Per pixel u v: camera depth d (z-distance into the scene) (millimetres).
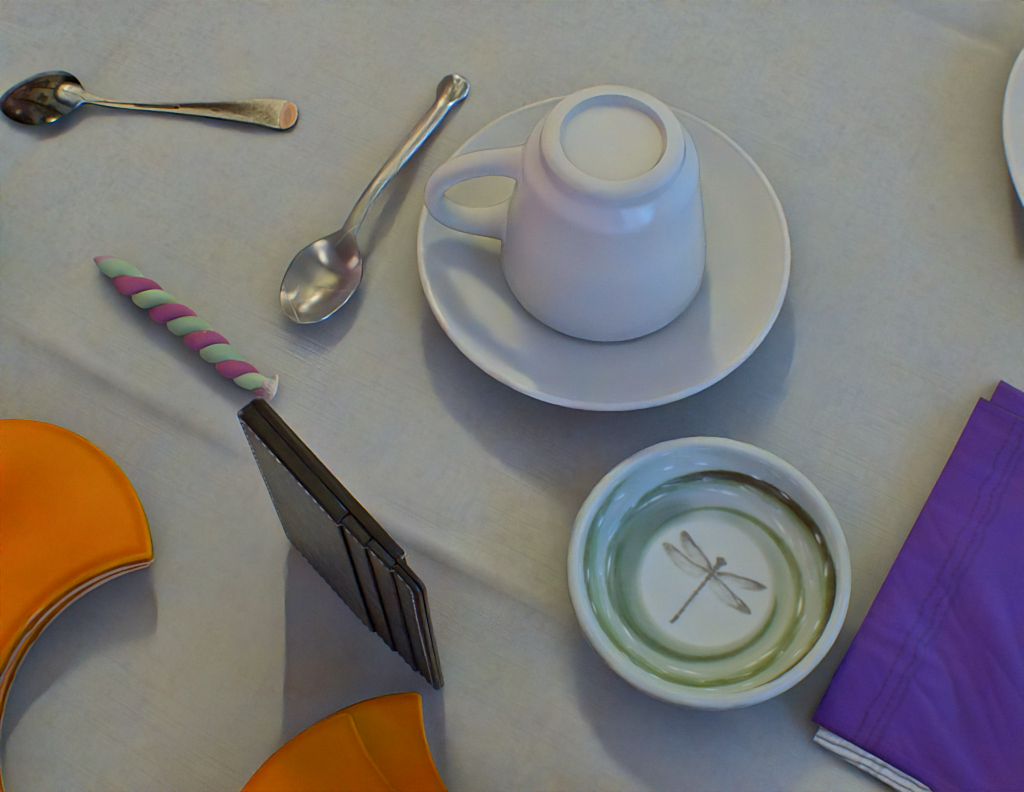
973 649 461
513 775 455
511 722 463
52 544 470
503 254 523
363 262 546
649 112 476
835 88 586
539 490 501
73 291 540
